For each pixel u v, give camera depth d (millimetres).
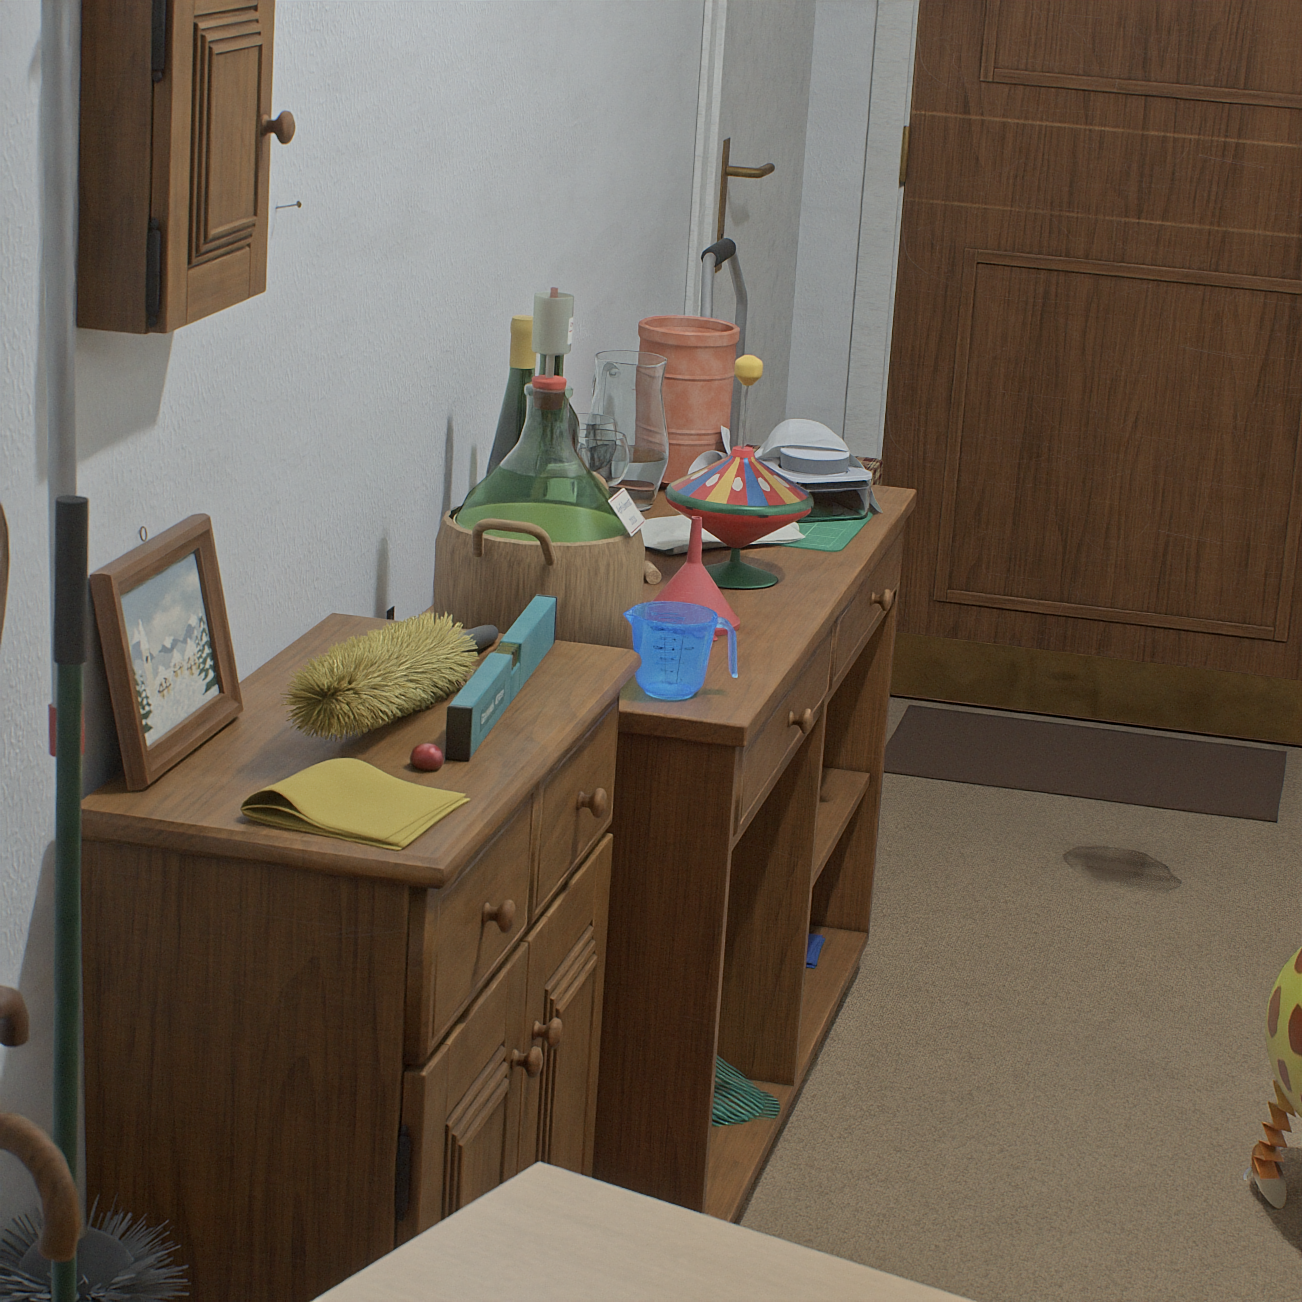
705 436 4276
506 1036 2904
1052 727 5816
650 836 3326
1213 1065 4325
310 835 2608
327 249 3169
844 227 5756
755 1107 3904
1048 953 4702
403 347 3467
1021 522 5807
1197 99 5538
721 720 3270
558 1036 2998
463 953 2711
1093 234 5644
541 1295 1860
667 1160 3417
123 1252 2609
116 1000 2681
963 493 5817
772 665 3482
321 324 3179
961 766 5551
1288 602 5726
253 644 3093
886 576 4242
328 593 3309
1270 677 5774
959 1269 3684
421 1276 1873
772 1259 1924
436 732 2902
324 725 2758
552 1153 3104
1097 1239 3782
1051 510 5788
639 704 3307
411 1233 2678
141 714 2682
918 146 5674
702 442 4276
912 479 5832
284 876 2615
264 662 3132
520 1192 1991
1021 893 4949
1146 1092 4221
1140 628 5807
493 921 2765
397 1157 2660
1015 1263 3708
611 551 3355
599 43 4171
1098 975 4627
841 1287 1893
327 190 3146
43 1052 2682
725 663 3478
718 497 3743
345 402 3287
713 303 5000
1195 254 5612
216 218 2599
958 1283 3649
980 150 5651
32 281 2466
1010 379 5744
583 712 3008
